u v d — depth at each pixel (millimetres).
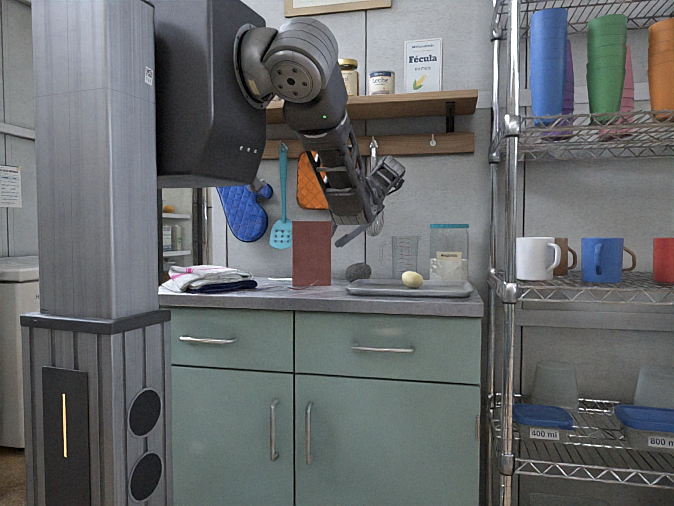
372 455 1144
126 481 652
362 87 1576
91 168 641
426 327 1104
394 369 1124
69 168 655
